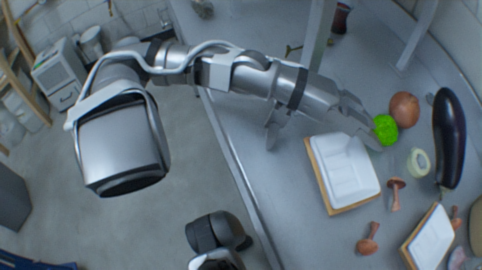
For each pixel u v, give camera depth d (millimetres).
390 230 317
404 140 394
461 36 315
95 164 140
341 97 316
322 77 311
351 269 296
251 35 534
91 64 1741
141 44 303
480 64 279
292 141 400
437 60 441
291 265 307
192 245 514
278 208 349
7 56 1059
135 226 1197
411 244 258
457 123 259
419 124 411
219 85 313
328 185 311
